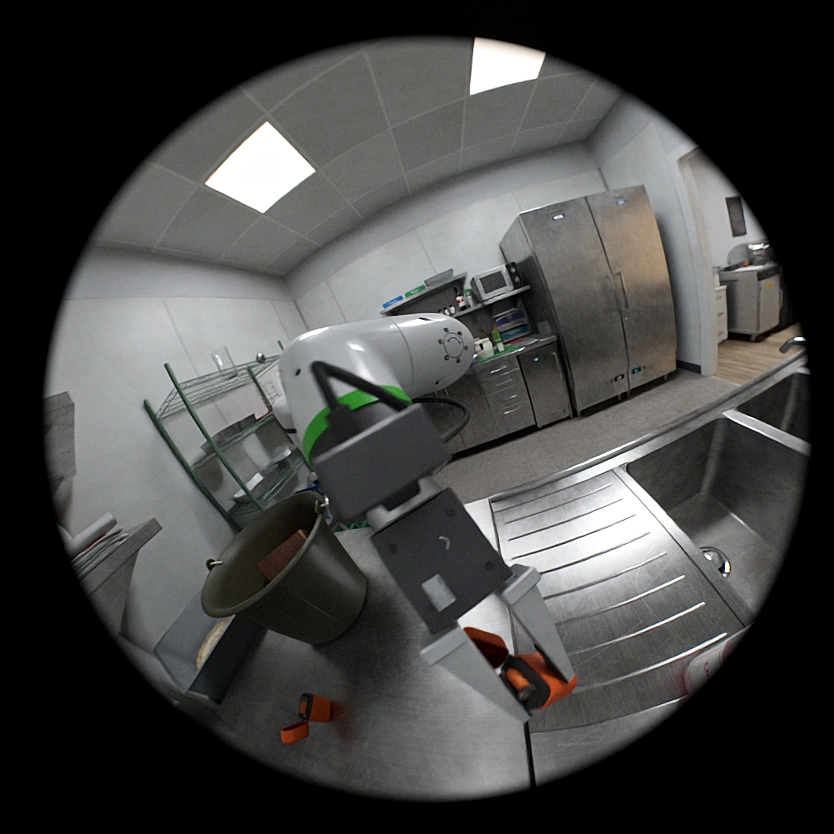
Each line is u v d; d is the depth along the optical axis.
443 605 0.114
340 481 0.066
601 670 0.160
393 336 0.211
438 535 0.137
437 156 1.388
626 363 1.700
